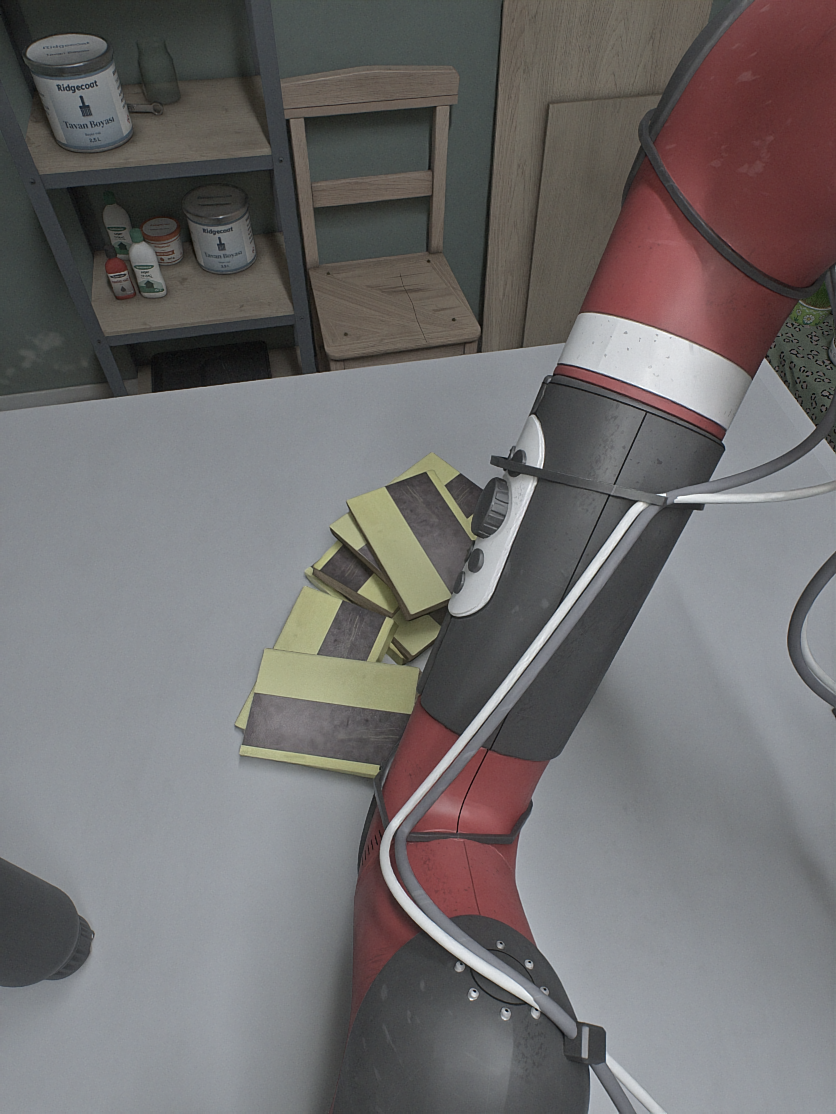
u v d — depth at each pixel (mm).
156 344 2166
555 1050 253
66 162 1408
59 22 1503
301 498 925
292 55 1643
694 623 829
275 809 698
